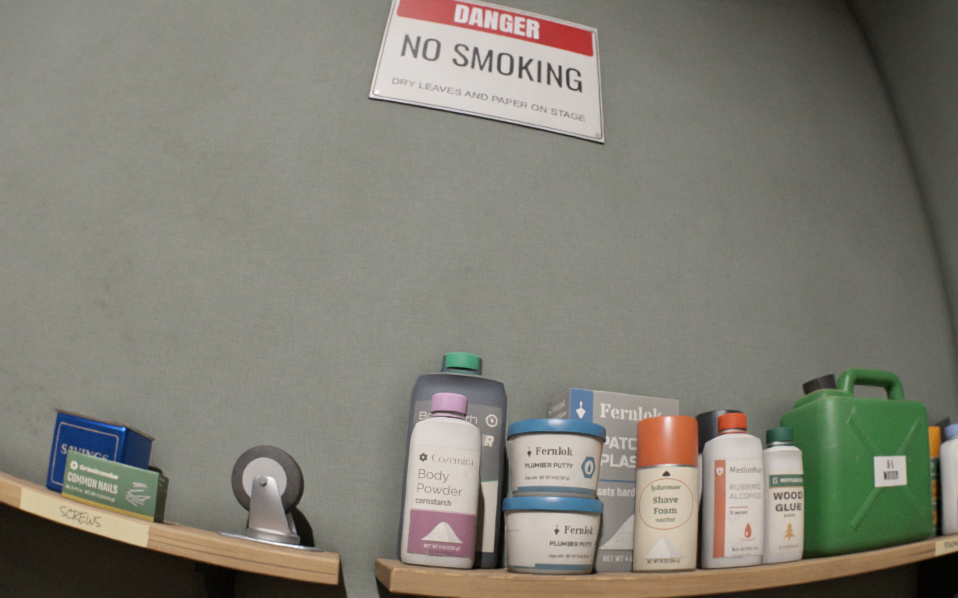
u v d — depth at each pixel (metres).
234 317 0.715
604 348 0.811
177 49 0.841
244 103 0.829
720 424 0.665
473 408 0.655
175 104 0.804
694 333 0.851
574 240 0.862
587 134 0.937
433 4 0.977
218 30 0.870
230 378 0.687
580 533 0.519
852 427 0.686
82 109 0.766
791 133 1.075
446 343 0.765
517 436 0.569
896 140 1.188
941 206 1.074
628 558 0.619
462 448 0.567
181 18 0.865
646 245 0.888
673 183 0.946
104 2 0.847
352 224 0.796
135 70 0.810
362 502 0.671
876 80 1.266
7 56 0.766
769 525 0.629
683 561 0.550
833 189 1.048
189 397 0.666
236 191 0.776
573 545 0.514
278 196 0.787
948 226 1.049
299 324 0.732
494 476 0.634
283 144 0.818
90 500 0.441
